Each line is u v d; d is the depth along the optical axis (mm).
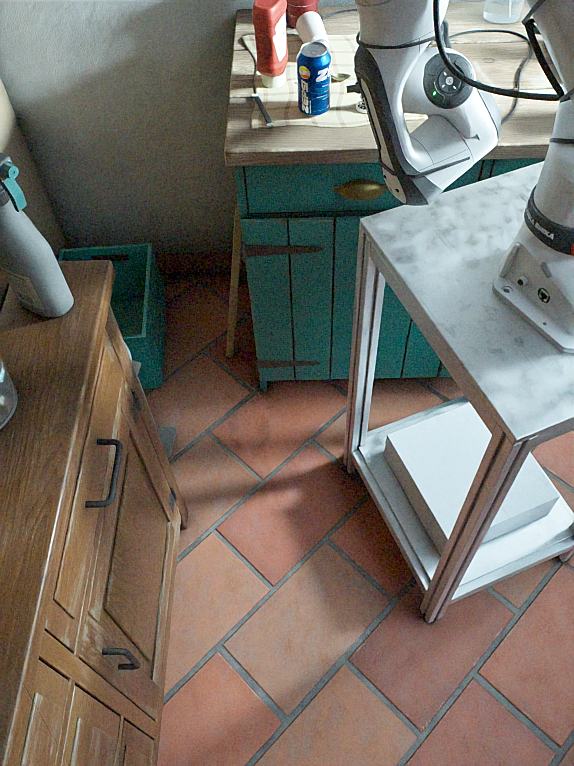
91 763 944
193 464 1846
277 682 1522
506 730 1454
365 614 1603
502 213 1116
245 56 1433
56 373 915
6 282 1019
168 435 1850
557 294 936
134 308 2168
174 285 2233
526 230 951
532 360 943
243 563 1684
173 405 1960
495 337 968
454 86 895
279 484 1805
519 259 971
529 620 1584
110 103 1758
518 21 1484
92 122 1803
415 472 1535
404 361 1826
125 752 1123
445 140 957
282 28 1280
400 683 1513
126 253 2196
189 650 1567
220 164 1914
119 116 1789
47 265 900
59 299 949
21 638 716
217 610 1618
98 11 1566
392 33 815
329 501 1772
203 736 1463
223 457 1856
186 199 2016
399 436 1590
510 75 1364
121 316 2151
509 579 1641
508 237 1084
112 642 1068
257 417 1928
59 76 1696
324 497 1779
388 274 1090
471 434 1588
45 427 866
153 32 1606
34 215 1896
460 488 1509
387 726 1464
